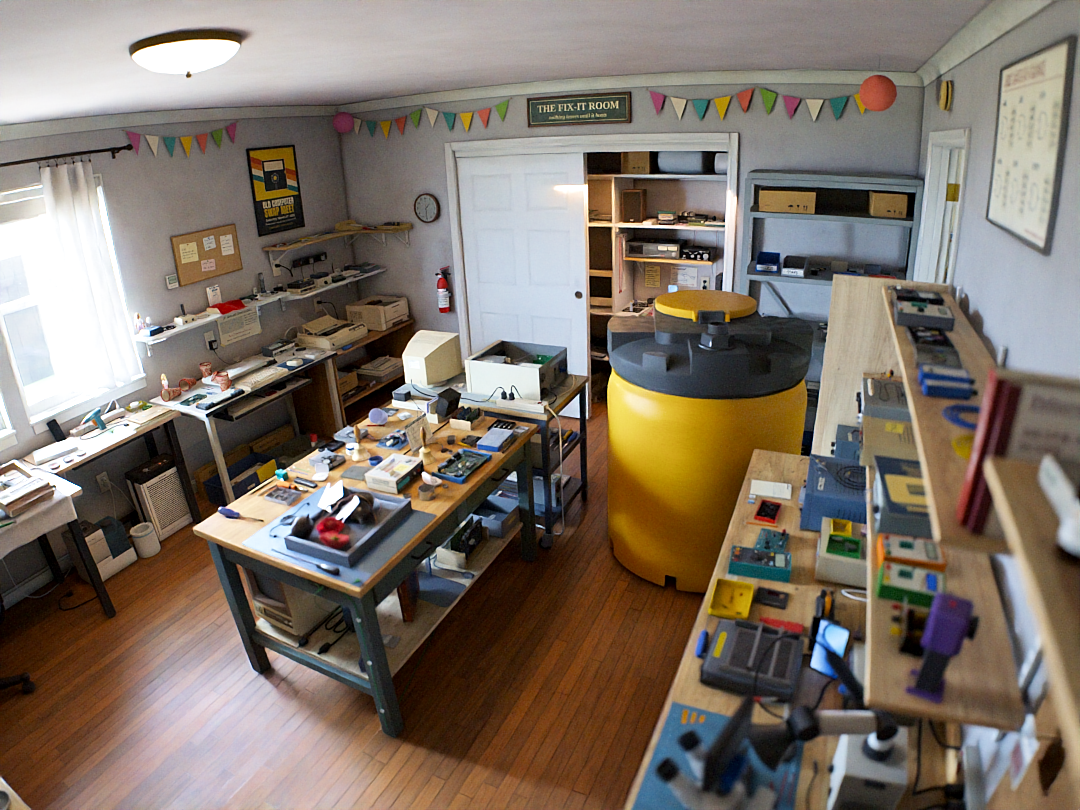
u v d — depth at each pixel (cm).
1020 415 72.5
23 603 287.5
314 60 238.6
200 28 152.9
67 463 281.7
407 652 235.4
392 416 316.9
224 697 240.1
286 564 204.6
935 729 129.3
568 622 282.4
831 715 106.3
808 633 163.6
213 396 359.6
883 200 311.0
